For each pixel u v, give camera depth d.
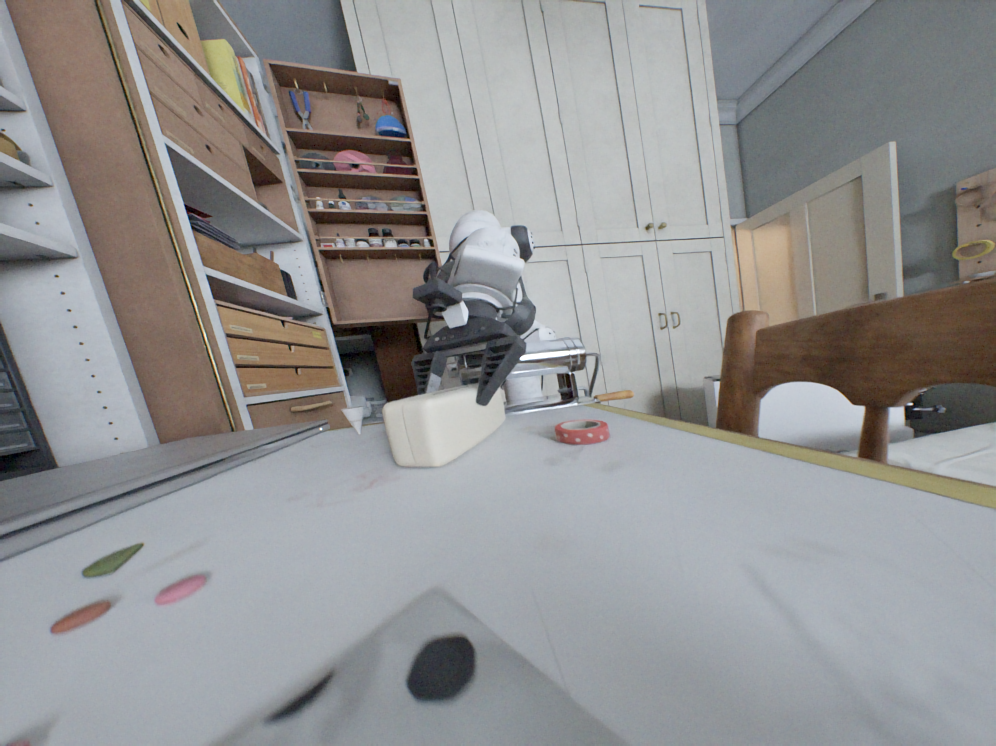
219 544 0.133
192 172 0.539
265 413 0.564
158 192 0.440
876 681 0.053
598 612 0.074
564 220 1.341
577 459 0.189
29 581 0.120
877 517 0.098
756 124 2.044
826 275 1.775
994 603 0.065
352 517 0.144
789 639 0.062
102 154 0.409
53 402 0.407
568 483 0.154
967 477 0.471
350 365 1.849
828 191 1.675
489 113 1.252
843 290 1.714
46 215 0.390
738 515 0.108
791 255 1.929
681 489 0.133
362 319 0.957
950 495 0.105
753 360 0.276
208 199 0.616
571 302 1.385
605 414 0.325
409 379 1.291
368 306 0.960
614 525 0.111
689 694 0.054
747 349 0.278
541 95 1.282
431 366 0.305
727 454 0.168
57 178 0.393
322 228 0.912
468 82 1.228
